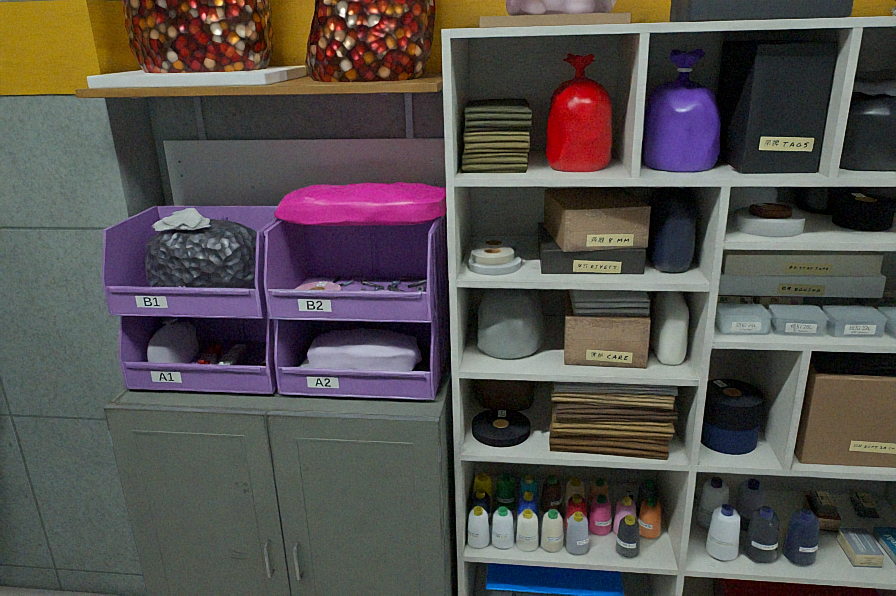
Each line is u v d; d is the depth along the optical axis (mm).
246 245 1759
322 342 1779
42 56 1741
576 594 1954
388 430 1668
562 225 1592
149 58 1651
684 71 1528
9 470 2252
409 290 1825
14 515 2321
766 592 2200
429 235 1605
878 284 1688
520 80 1794
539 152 1813
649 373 1666
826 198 1676
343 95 1888
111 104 1792
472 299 2029
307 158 1952
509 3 1553
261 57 1687
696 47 1716
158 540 1883
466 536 1978
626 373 1669
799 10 1382
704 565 1847
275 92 1565
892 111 1432
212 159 1987
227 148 1970
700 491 2138
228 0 1581
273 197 2006
